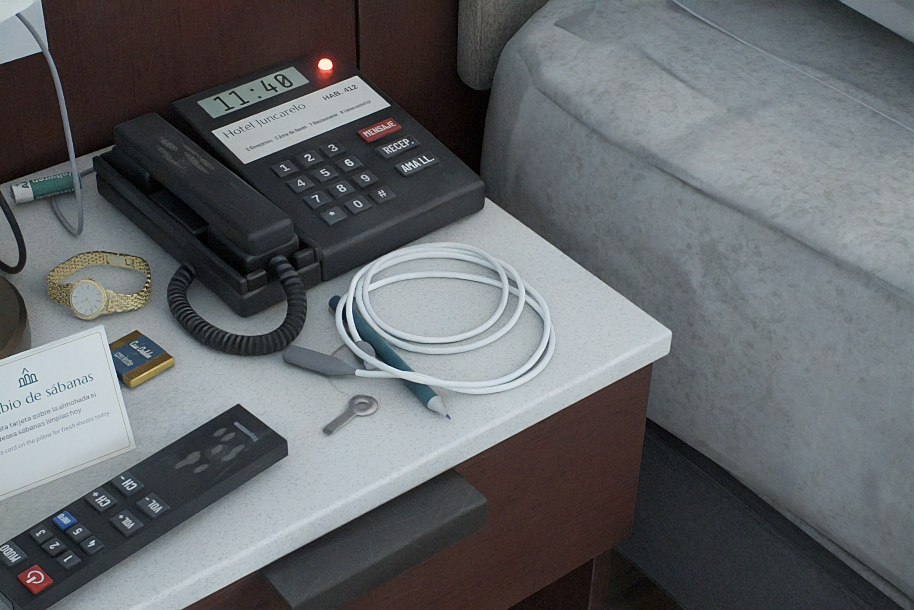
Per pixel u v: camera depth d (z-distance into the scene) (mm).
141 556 874
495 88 1356
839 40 1293
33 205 1139
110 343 1007
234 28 1231
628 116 1212
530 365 1006
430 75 1392
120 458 935
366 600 985
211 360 1007
